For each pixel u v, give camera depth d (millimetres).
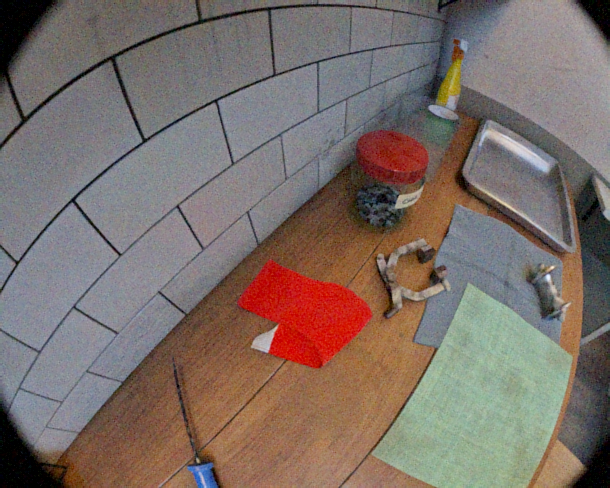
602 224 476
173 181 199
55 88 70
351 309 303
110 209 155
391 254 342
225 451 206
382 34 319
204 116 189
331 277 345
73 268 140
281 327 292
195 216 242
